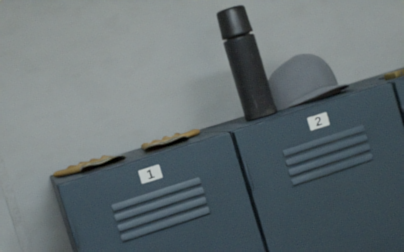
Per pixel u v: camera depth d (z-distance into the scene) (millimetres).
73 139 2125
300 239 1775
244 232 1749
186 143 1772
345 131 1797
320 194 1785
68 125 2123
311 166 1778
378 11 2304
